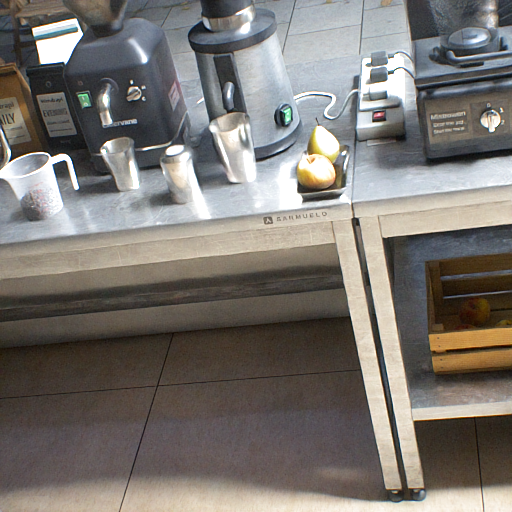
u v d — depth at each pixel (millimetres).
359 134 1924
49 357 2979
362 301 1882
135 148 1948
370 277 1846
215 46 1826
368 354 1959
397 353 1949
